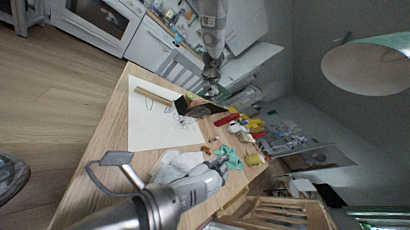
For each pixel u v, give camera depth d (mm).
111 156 105
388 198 2589
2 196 360
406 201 2447
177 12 1531
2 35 765
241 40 1854
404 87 350
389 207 2356
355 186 2930
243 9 1470
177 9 1503
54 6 968
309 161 5050
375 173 2810
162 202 95
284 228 414
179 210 103
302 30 1971
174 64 760
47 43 955
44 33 998
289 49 2581
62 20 1056
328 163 4662
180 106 482
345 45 400
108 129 239
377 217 2342
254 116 5429
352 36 1432
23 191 453
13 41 787
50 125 635
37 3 892
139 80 437
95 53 1283
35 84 712
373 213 2352
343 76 516
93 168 183
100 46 1312
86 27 1135
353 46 409
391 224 2197
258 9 1509
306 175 3586
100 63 1232
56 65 883
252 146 936
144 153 259
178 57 715
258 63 1822
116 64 1416
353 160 3092
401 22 1033
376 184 2748
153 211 89
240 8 1453
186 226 220
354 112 2550
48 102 697
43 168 523
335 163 4467
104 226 71
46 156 552
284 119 4572
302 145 3850
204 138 487
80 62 1059
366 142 3066
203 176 145
